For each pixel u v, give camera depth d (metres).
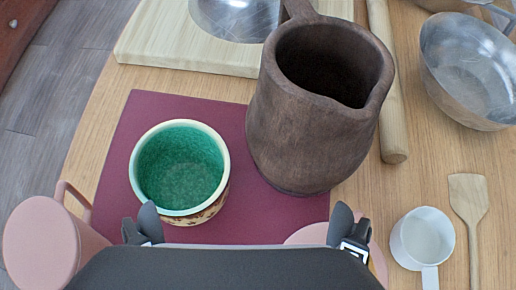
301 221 0.386
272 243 0.368
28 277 0.187
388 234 0.396
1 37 0.880
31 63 1.106
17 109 0.994
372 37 0.300
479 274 0.385
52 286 0.192
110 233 0.334
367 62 0.317
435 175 0.447
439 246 0.390
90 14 1.287
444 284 0.373
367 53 0.311
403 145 0.421
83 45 1.197
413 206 0.419
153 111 0.421
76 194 0.285
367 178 0.428
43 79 1.082
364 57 0.318
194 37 0.458
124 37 0.439
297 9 0.307
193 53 0.444
